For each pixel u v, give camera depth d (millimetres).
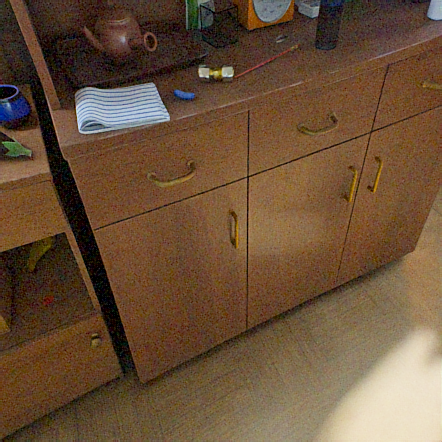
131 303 1091
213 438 1280
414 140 1271
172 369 1437
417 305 1608
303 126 1006
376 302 1618
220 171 973
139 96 876
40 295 1218
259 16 1119
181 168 914
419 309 1596
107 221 904
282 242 1257
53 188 890
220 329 1373
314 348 1481
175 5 1175
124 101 865
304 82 929
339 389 1378
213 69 922
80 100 844
